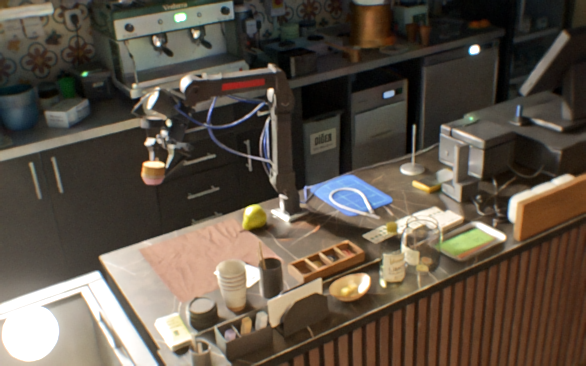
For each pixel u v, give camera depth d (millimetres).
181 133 1747
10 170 2753
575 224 1881
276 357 1439
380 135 3782
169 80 3073
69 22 3219
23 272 2947
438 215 1911
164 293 1674
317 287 1555
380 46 3696
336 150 3719
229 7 3197
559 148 2055
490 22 4101
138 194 3105
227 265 1591
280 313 1517
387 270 1602
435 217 1902
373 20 3641
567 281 2196
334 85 3666
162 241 1907
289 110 1816
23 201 2829
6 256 2879
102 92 3188
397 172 2223
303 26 3851
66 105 2932
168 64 3270
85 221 3014
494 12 4052
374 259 1753
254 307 1597
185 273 1749
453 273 1672
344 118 3672
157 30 3051
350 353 1763
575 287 2238
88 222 3023
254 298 1630
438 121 3978
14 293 2961
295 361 1642
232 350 1418
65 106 2920
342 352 1724
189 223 3313
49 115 2878
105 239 3100
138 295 1673
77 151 2874
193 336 1404
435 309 1868
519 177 2132
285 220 1970
